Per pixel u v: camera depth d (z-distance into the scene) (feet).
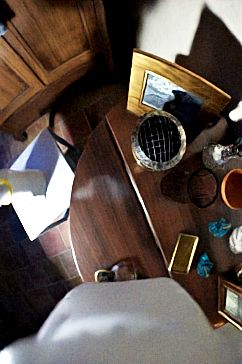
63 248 3.937
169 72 0.833
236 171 1.236
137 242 1.442
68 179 2.039
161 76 0.895
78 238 1.480
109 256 1.463
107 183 1.450
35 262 4.015
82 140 3.855
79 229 1.477
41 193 1.968
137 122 0.977
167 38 1.631
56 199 2.055
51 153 2.050
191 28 1.131
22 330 4.183
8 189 1.298
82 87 3.330
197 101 0.959
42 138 2.057
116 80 3.659
